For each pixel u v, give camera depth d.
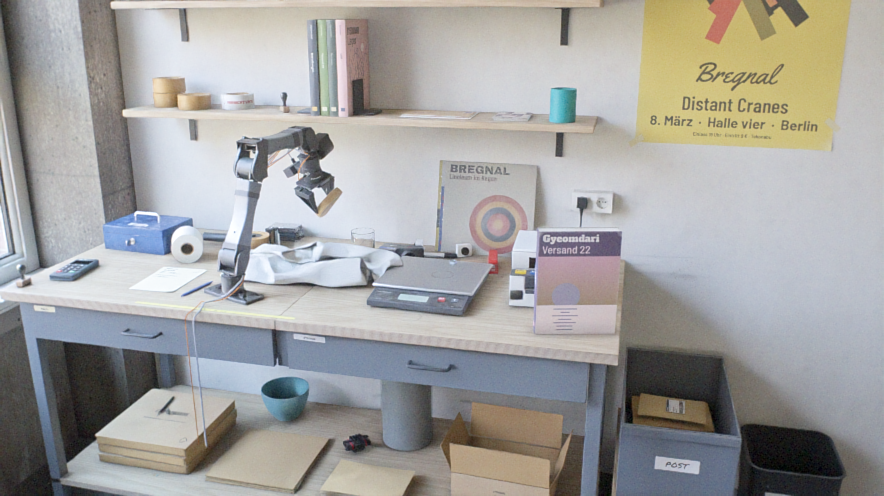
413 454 2.713
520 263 2.225
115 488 2.511
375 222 2.823
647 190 2.553
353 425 2.901
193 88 2.844
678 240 2.575
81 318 2.316
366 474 2.515
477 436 2.827
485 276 2.398
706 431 2.426
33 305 2.348
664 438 2.139
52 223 2.932
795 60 2.330
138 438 2.614
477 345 1.997
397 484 2.467
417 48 2.601
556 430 2.547
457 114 2.481
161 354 3.142
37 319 2.360
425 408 2.719
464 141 2.655
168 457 2.575
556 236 1.952
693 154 2.484
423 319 2.127
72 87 2.738
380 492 2.424
